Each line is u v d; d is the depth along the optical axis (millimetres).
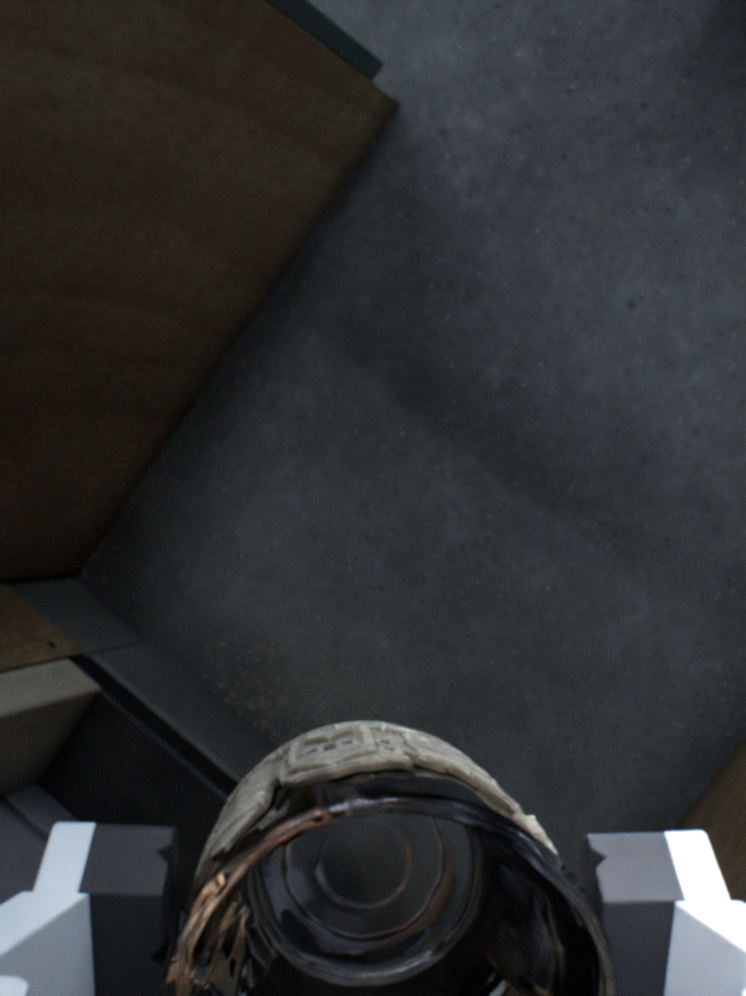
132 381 1300
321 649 1407
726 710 1310
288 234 1370
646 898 183
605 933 184
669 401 1322
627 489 1332
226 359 1431
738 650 1307
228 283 1332
